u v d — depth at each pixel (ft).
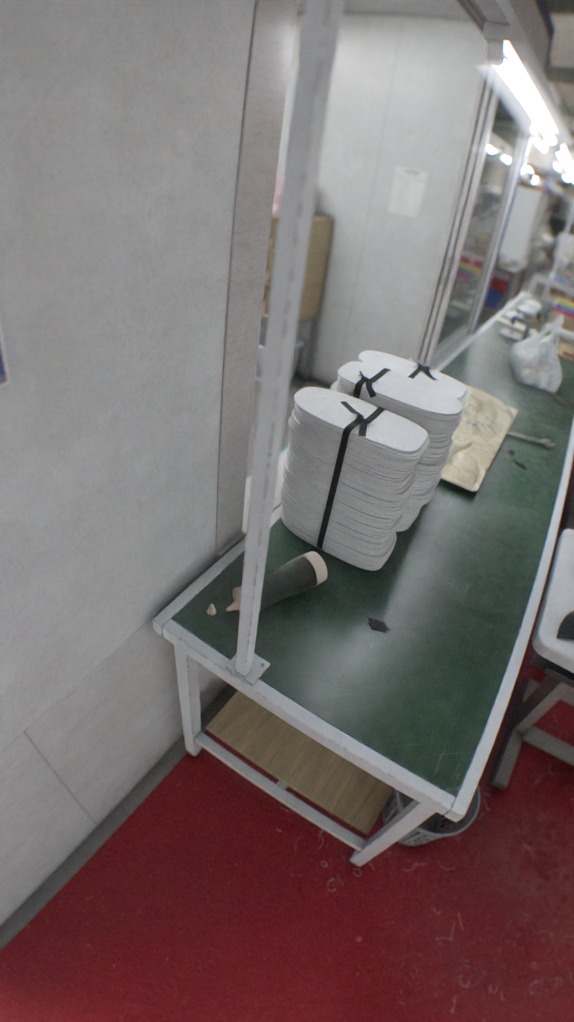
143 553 3.043
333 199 9.368
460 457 5.169
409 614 3.666
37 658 2.533
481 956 3.541
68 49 1.149
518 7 3.918
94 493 2.416
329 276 10.430
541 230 42.040
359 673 3.228
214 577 3.725
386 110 7.718
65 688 2.887
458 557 4.209
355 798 4.265
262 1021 3.033
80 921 3.490
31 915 3.425
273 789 4.316
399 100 7.480
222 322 2.670
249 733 4.680
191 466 3.082
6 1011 2.681
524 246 19.326
